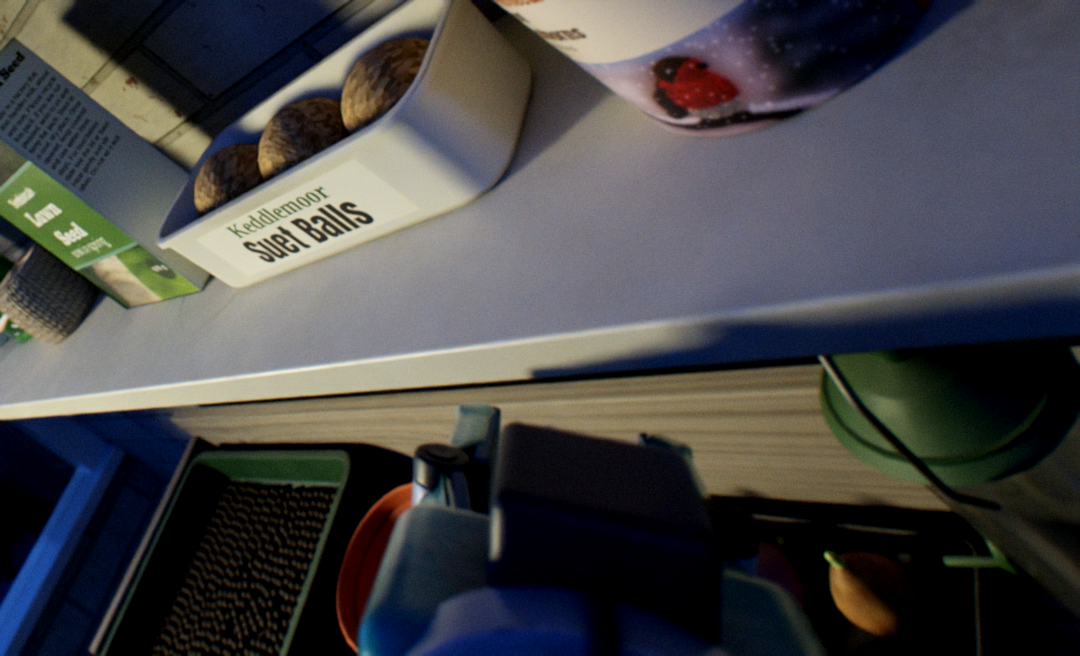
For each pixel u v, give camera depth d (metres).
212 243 0.416
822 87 0.205
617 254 0.234
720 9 0.199
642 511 0.123
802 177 0.200
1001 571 0.436
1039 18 0.177
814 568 0.512
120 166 0.504
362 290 0.340
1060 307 0.148
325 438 0.880
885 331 0.172
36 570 1.508
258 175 0.424
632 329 0.213
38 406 0.657
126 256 0.522
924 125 0.182
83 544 1.532
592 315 0.226
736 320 0.191
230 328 0.428
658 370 0.566
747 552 0.186
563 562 0.124
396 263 0.332
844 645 0.474
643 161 0.251
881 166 0.184
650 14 0.205
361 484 0.815
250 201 0.367
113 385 0.522
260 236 0.391
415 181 0.313
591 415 0.578
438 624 0.126
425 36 0.366
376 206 0.335
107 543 1.552
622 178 0.253
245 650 0.817
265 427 0.950
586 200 0.261
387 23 0.372
